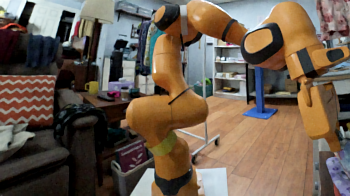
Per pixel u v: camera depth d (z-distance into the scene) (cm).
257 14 377.9
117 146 67.1
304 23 30.9
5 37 36.8
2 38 35.1
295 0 358.6
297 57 27.2
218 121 178.7
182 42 53.4
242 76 301.8
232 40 48.2
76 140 37.5
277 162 94.2
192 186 27.2
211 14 45.3
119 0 262.1
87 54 223.5
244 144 124.1
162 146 27.5
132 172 50.6
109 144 66.0
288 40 30.2
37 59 49.4
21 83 37.0
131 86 109.3
